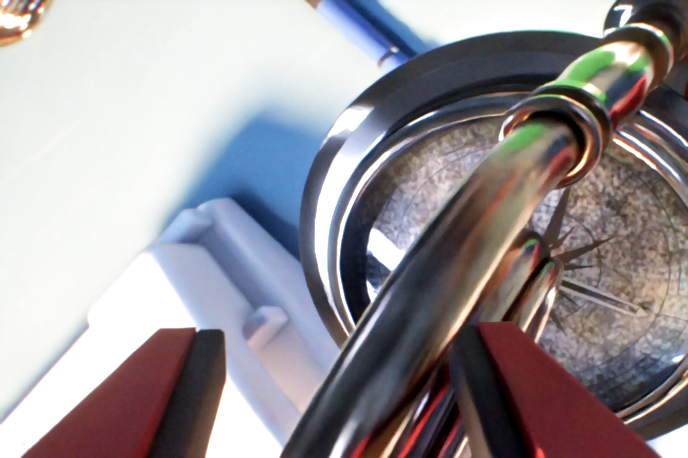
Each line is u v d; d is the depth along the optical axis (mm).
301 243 193
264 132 499
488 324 99
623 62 126
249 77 496
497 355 89
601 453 68
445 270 80
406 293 78
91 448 69
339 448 73
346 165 186
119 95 518
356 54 479
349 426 74
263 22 489
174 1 500
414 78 180
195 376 87
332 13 468
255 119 499
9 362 566
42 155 537
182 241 486
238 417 432
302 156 496
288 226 504
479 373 88
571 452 68
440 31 466
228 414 434
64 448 69
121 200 528
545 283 115
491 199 85
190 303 453
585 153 104
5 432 549
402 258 82
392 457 102
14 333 562
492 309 108
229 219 491
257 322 464
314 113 490
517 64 175
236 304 468
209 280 468
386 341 76
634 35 146
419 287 79
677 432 468
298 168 497
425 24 467
